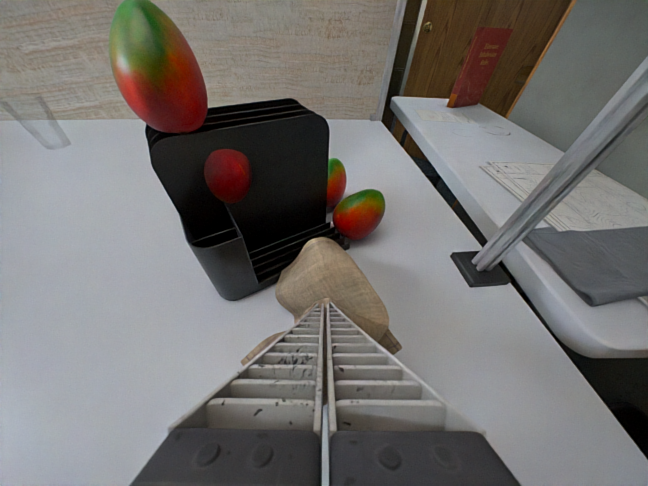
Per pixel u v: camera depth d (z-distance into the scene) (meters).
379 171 0.525
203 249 0.207
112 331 0.248
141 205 0.406
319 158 0.292
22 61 0.585
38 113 0.676
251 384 0.068
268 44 0.612
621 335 0.278
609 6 0.624
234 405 0.059
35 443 0.182
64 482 0.167
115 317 0.259
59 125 0.662
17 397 0.202
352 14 0.583
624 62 0.600
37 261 0.311
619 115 0.165
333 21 0.590
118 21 0.143
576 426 0.202
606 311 0.301
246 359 0.233
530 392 0.221
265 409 0.059
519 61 1.450
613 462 0.186
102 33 0.563
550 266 0.355
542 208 0.228
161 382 0.216
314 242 0.238
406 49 1.947
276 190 0.287
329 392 0.063
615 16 0.613
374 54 0.650
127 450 0.182
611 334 0.278
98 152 0.546
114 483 0.168
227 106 0.255
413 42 2.428
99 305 0.269
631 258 0.363
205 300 0.279
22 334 0.242
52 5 0.518
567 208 0.460
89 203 0.406
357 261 0.332
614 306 0.307
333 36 0.612
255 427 0.060
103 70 0.618
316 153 0.284
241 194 0.257
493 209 0.457
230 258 0.227
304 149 0.271
